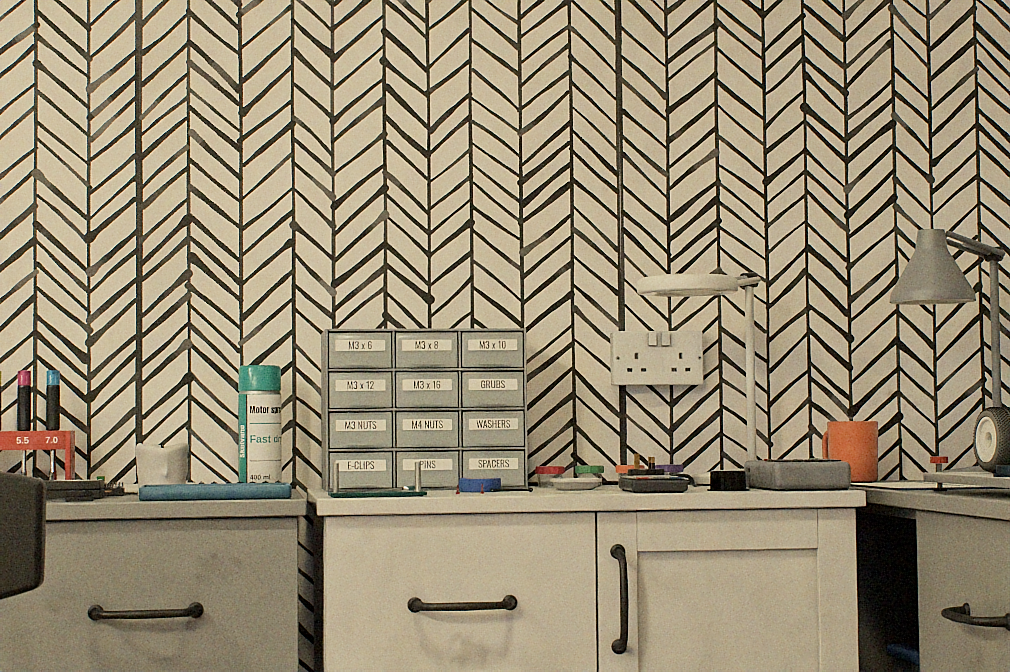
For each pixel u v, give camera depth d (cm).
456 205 290.7
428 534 244.8
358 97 289.4
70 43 283.5
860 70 301.4
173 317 283.6
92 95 283.5
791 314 297.7
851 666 252.2
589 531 247.9
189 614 236.7
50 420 272.3
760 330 296.8
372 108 289.6
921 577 245.0
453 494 252.9
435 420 270.6
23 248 280.9
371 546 243.7
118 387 281.9
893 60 302.3
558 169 293.4
